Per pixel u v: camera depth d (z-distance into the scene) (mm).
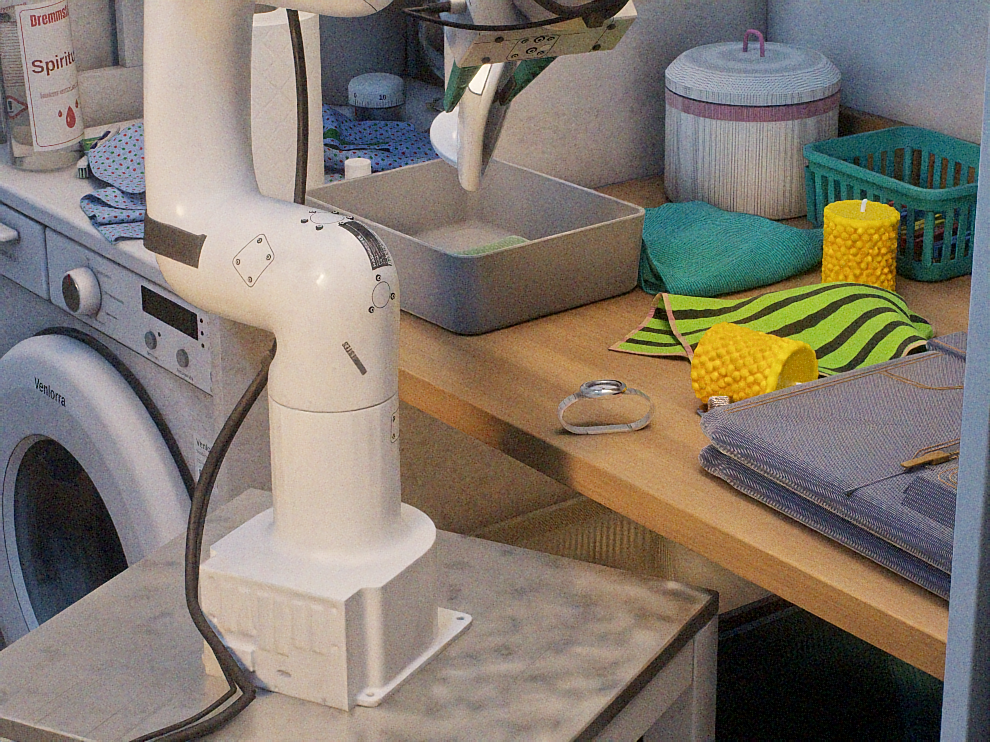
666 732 1600
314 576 1442
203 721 1413
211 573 1455
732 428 1612
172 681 1477
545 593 1586
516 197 2111
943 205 1981
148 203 1470
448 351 1870
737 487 1607
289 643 1443
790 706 2161
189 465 2253
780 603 2158
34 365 2383
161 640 1528
